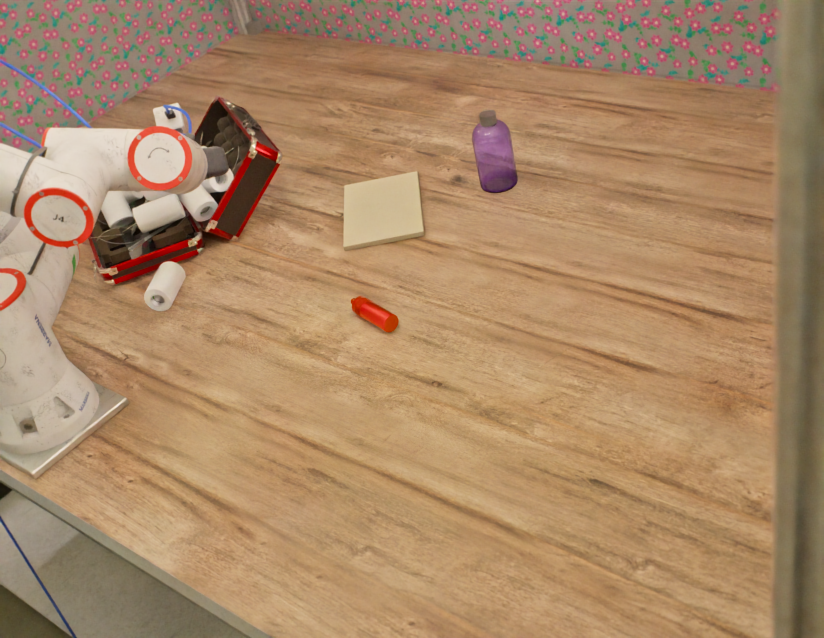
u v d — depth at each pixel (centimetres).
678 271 144.1
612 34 193.0
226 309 159.5
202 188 173.5
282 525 120.8
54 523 226.0
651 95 187.1
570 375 131.4
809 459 47.0
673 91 186.7
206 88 232.9
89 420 142.0
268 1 247.9
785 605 52.9
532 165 175.7
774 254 142.7
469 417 129.0
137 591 205.3
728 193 157.0
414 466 124.1
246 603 112.6
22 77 216.1
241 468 130.0
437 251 160.5
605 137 178.3
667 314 137.1
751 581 101.9
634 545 108.2
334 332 149.0
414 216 168.2
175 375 148.5
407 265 159.1
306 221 176.1
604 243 153.1
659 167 166.9
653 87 189.5
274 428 134.8
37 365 135.0
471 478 120.6
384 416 132.4
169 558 120.2
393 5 223.3
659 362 130.0
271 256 169.3
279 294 159.9
